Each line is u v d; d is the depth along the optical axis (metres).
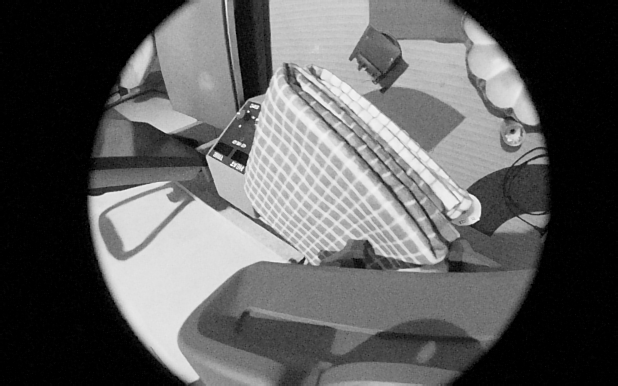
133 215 0.544
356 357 0.065
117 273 0.404
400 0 0.270
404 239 0.115
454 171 0.371
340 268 0.112
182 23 0.389
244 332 0.082
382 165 0.120
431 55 0.294
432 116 0.343
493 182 0.337
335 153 0.121
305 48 0.405
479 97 0.287
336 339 0.073
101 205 0.560
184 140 0.588
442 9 0.242
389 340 0.068
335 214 0.158
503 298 0.068
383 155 0.128
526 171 0.293
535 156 0.266
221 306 0.091
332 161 0.126
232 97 0.429
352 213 0.146
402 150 0.142
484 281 0.080
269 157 0.171
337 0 0.320
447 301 0.076
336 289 0.096
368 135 0.132
